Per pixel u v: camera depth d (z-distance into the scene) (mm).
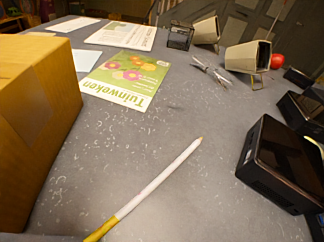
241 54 357
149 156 192
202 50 509
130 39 444
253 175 168
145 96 269
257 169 159
